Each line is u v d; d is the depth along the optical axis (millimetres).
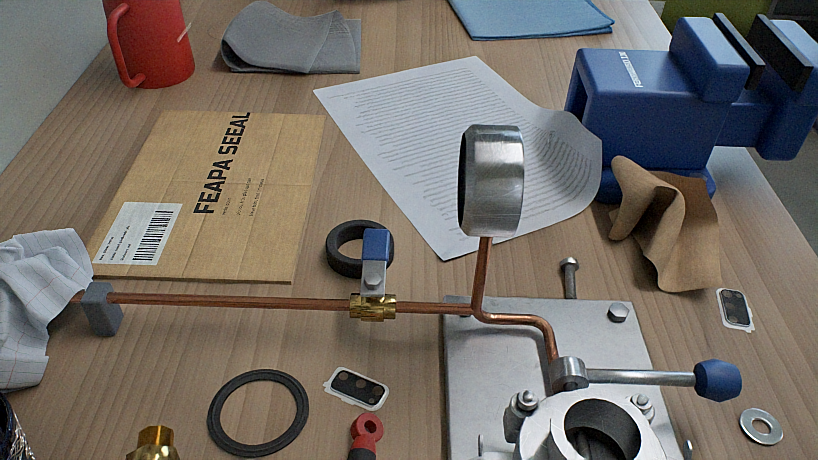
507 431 358
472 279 502
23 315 433
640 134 565
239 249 514
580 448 346
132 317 464
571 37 831
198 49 776
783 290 503
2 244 500
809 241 1907
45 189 570
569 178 590
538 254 526
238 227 534
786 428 412
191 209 549
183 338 451
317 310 474
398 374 434
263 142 627
